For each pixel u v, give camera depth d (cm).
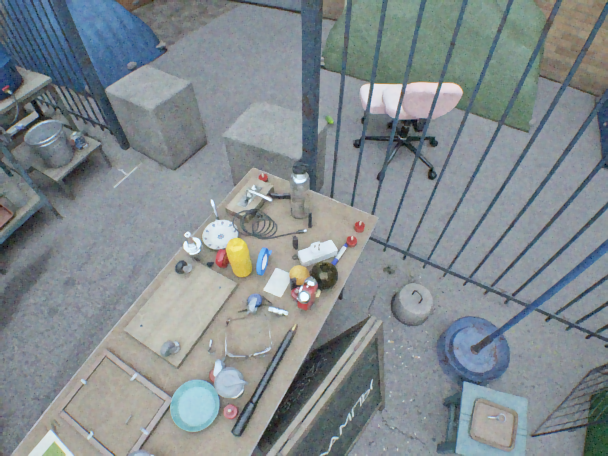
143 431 91.1
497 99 287.3
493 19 261.2
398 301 183.6
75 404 94.9
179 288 118.7
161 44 371.5
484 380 156.8
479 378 160.4
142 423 92.7
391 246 197.0
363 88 259.6
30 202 210.4
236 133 197.0
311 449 97.8
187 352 105.4
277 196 144.2
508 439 126.0
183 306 114.7
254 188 144.1
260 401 98.4
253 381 101.9
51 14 314.8
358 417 129.0
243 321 113.5
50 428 91.4
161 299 116.1
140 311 113.4
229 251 110.5
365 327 101.1
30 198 212.5
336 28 323.9
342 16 315.0
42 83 218.5
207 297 116.7
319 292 112.2
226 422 94.8
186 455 89.2
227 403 98.0
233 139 196.3
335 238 133.5
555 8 82.0
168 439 91.6
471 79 288.8
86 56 211.8
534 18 272.9
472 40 273.9
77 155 238.7
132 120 239.4
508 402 134.9
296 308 116.3
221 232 134.6
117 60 334.4
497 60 272.8
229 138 197.1
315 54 130.0
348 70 338.6
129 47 341.6
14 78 209.8
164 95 222.7
